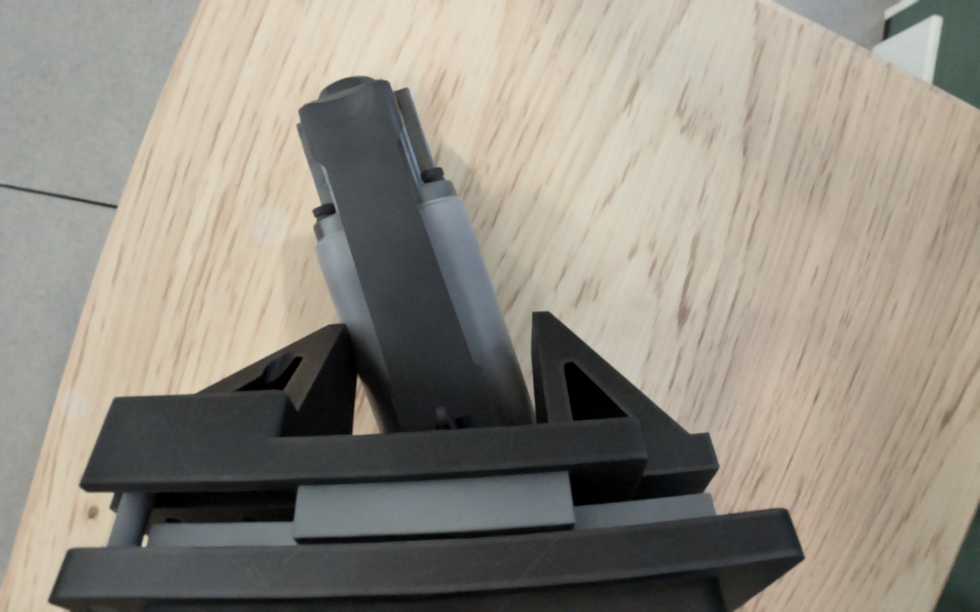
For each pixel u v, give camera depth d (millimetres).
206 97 167
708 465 106
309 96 170
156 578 69
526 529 78
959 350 192
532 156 176
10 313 594
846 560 195
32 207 588
